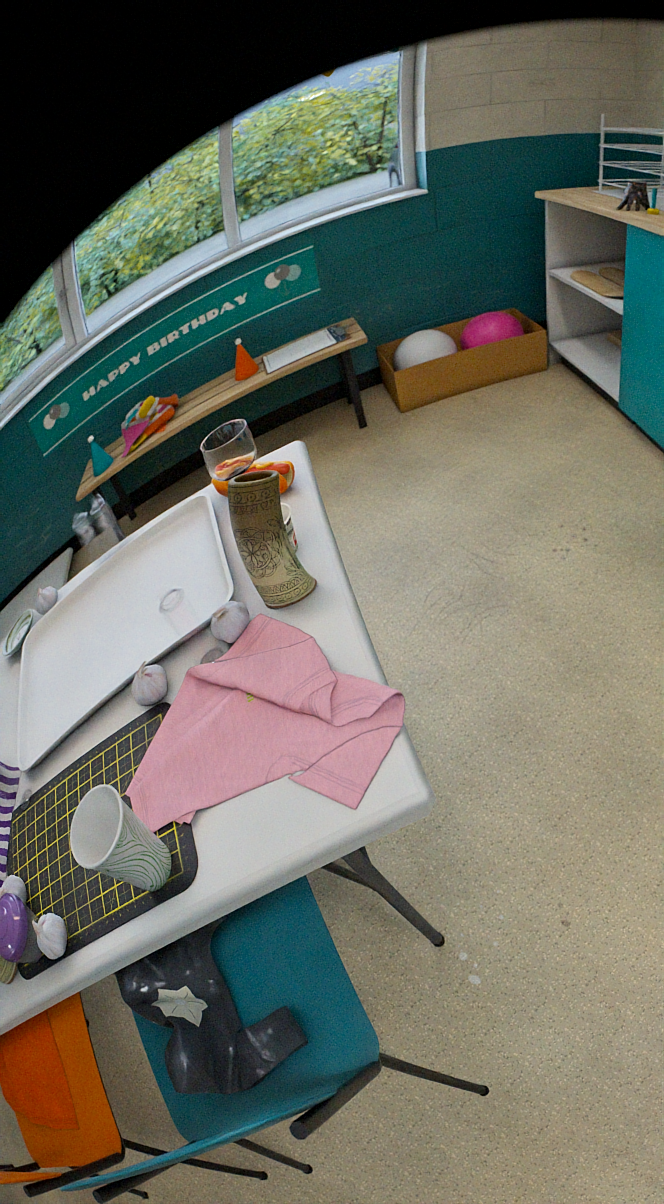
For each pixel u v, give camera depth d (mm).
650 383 1619
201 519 738
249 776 565
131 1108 989
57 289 695
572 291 1880
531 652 1534
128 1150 934
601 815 1360
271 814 552
